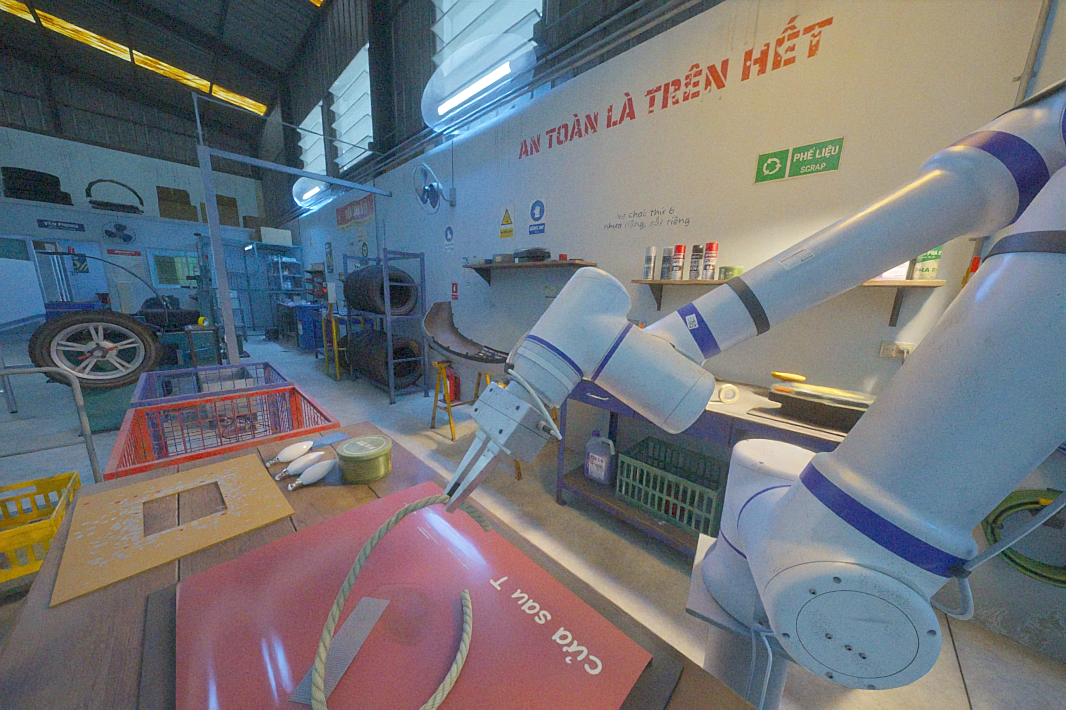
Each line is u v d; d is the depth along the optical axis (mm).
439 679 372
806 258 479
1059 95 373
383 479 807
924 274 1336
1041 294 311
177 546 575
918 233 434
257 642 408
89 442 1784
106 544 573
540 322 468
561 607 468
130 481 759
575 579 546
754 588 580
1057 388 304
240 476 789
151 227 7718
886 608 356
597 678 381
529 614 454
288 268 8547
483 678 375
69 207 6882
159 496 705
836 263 463
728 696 393
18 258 6580
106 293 9210
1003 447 322
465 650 394
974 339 340
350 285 4181
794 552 409
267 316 9487
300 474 815
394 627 426
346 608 450
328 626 369
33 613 456
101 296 9199
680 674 410
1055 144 373
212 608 446
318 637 412
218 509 678
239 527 626
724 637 648
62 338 2492
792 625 389
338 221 6206
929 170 447
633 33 2089
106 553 555
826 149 1582
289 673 374
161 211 7888
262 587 478
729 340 531
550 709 350
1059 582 1225
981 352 333
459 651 393
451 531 605
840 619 372
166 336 4418
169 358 4451
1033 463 324
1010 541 320
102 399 2854
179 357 4278
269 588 476
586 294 455
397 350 4597
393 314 3987
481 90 3218
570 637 426
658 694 387
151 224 7711
